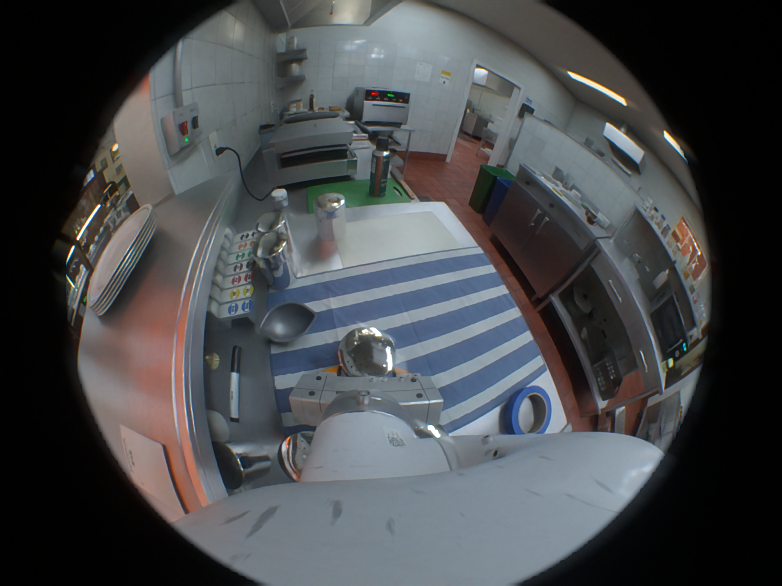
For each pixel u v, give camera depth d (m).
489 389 0.309
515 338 0.374
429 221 0.549
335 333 0.341
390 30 1.067
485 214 2.162
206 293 0.182
